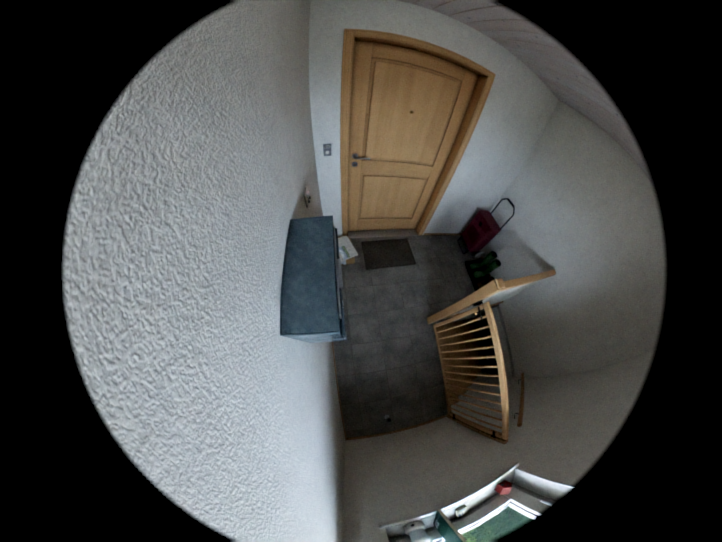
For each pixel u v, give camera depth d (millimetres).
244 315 225
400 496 296
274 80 207
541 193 987
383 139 1102
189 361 92
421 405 1259
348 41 318
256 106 189
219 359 141
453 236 2289
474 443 582
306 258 460
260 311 284
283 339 378
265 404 207
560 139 492
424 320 1684
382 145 1153
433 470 459
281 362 333
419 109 850
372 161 1291
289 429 250
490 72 365
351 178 1434
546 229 1031
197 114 70
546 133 612
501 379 659
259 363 237
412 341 1574
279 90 257
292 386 357
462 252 2152
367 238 2120
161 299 75
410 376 1405
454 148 1125
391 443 906
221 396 118
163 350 64
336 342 1521
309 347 630
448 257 2095
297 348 475
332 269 450
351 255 1827
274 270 380
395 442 912
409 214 1979
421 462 574
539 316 1157
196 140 89
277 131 330
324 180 1311
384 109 860
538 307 1183
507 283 843
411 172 1425
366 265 1929
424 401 1280
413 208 1888
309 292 415
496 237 1802
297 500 98
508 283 844
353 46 355
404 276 1910
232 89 101
